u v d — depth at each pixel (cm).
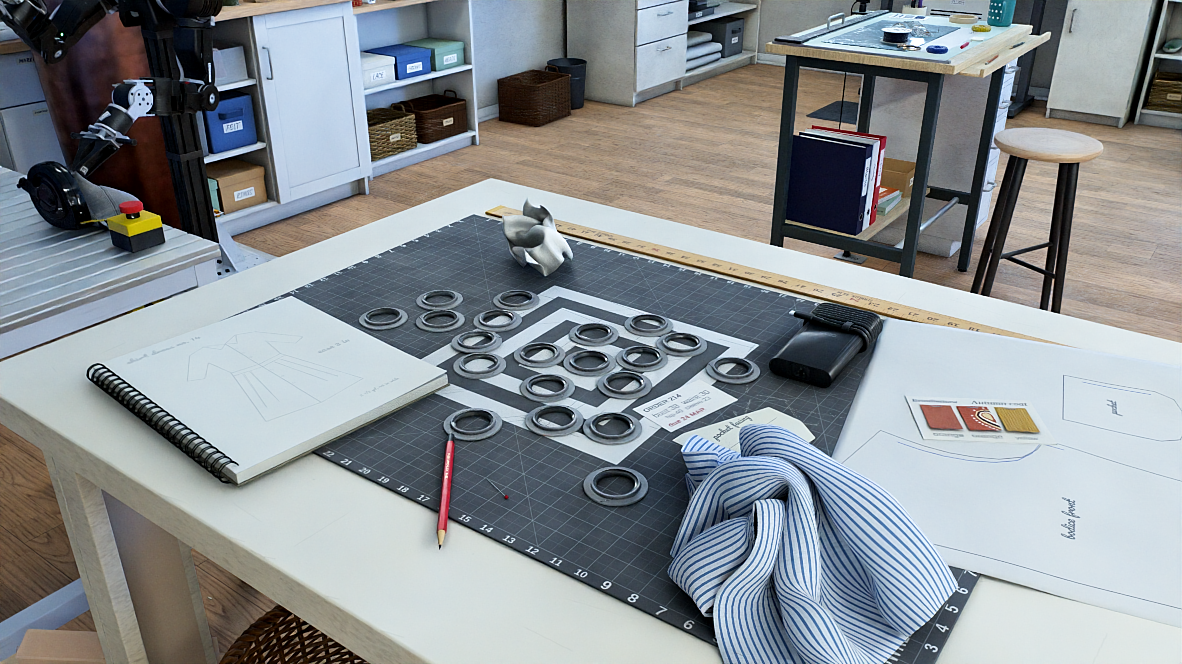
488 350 114.1
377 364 108.9
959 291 130.2
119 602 122.1
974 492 89.3
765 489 75.3
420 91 524.1
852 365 111.2
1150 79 555.1
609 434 98.4
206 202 243.0
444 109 503.8
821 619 69.6
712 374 108.9
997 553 81.7
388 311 123.9
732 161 498.3
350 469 93.2
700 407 103.0
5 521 234.8
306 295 129.1
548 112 564.6
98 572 120.0
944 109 362.0
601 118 577.3
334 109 422.2
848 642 69.8
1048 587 78.2
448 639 73.5
